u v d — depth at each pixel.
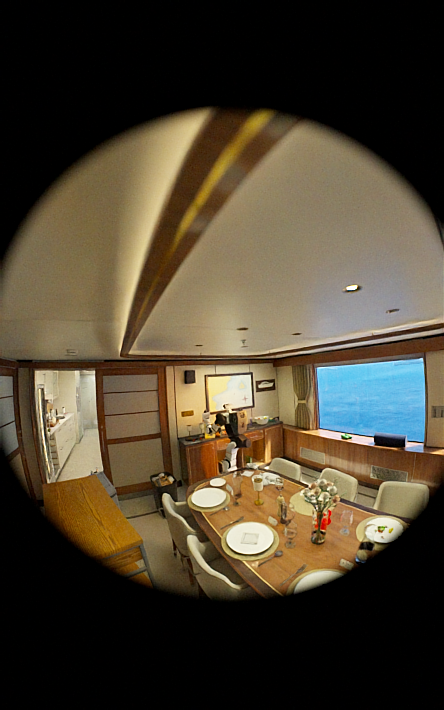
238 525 1.200
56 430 3.154
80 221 0.278
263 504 1.468
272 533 1.086
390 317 1.087
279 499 1.301
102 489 1.285
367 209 0.286
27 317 0.677
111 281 0.522
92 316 0.801
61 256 0.360
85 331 1.040
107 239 0.345
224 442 3.164
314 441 3.277
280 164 0.218
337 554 0.810
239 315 0.972
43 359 2.193
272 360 4.370
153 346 1.774
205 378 3.474
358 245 0.404
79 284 0.505
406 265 0.467
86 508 1.005
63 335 1.073
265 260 0.485
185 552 1.206
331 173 0.223
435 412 1.862
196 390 3.396
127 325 0.754
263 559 0.882
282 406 4.248
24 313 0.628
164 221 0.242
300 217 0.329
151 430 2.893
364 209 0.288
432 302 0.768
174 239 0.284
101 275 0.480
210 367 3.585
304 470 3.317
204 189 0.195
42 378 2.660
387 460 2.194
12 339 0.991
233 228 0.361
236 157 0.155
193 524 1.538
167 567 1.357
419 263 0.443
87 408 6.584
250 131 0.125
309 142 0.177
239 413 2.741
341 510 1.223
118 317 0.858
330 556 0.809
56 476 2.757
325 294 0.727
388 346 2.396
